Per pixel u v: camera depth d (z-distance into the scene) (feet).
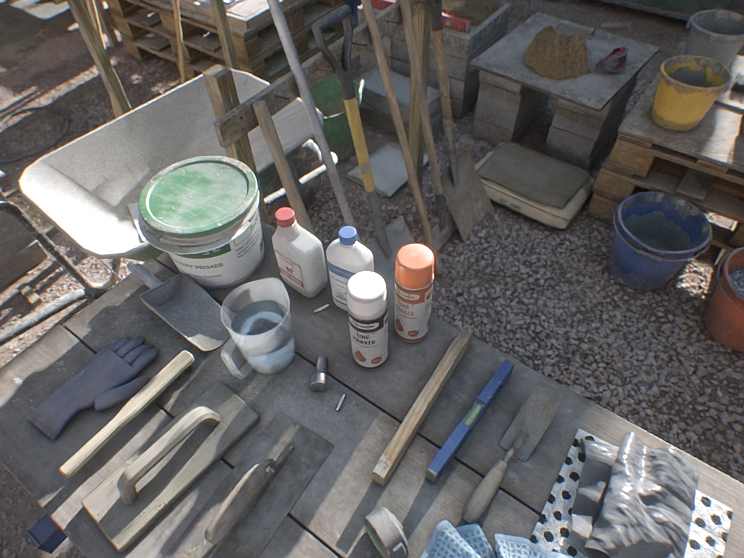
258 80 6.543
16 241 7.036
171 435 2.721
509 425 2.926
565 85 7.291
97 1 10.712
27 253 7.218
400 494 2.714
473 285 6.859
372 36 5.066
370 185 5.735
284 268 3.469
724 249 6.742
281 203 7.405
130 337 3.410
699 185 6.511
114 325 3.476
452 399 3.040
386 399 3.057
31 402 3.139
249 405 3.068
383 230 6.185
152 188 3.404
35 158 8.999
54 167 5.780
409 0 5.430
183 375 3.214
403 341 3.306
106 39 11.699
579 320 6.467
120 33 10.801
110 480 2.765
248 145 4.561
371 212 5.972
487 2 8.611
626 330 6.316
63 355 3.342
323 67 4.797
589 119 7.464
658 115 6.383
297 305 3.520
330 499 2.712
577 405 2.986
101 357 3.238
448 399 3.041
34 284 7.180
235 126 4.239
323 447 2.885
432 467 2.658
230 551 2.571
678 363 6.019
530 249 7.222
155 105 6.360
